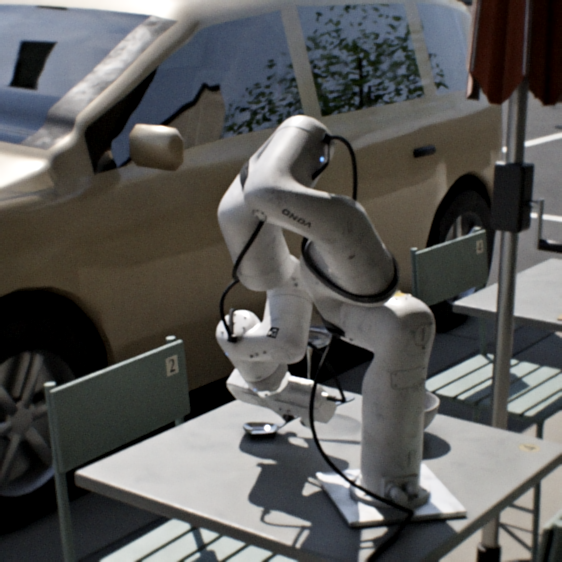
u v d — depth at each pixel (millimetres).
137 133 3532
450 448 2118
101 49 5134
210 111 4792
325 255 1732
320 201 1661
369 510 1850
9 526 3402
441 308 5252
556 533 1653
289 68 6450
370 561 1713
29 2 4329
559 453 2105
